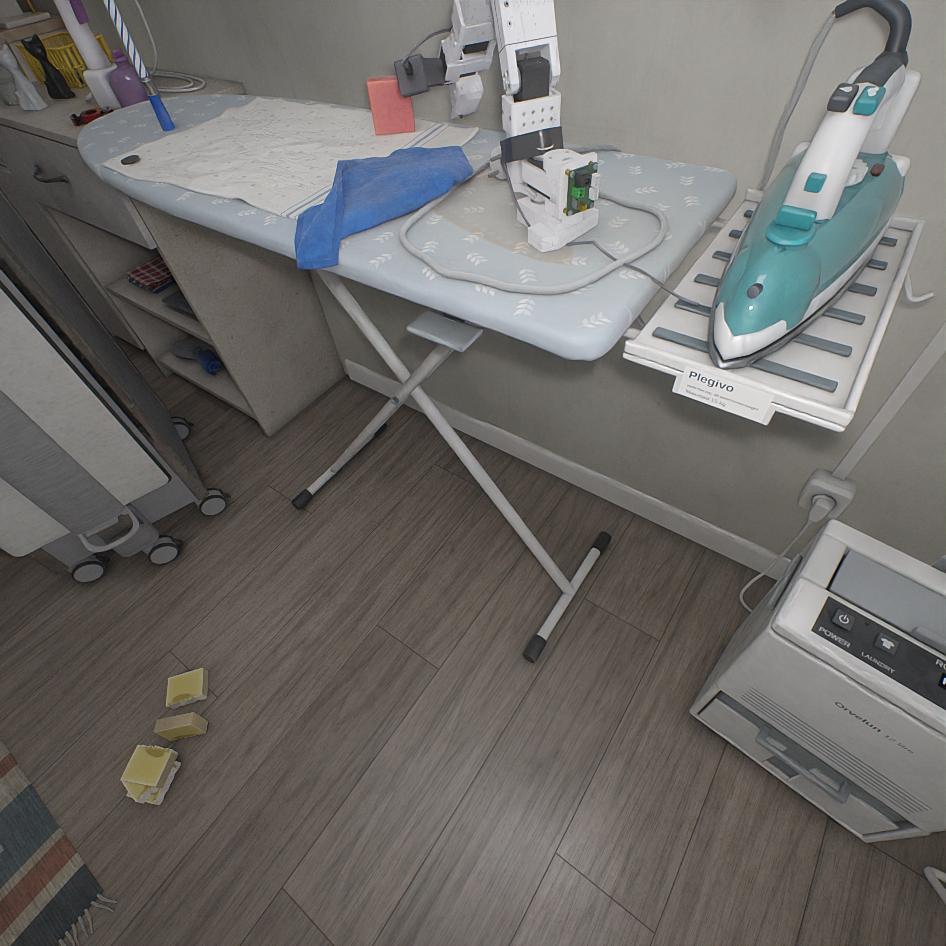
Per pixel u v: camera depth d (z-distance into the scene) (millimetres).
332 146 772
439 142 748
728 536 1251
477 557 1356
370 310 1507
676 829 964
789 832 948
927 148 610
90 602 1362
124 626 1311
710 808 980
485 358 1349
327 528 1451
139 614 1329
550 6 476
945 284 687
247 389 1544
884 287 491
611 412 1212
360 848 984
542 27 481
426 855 969
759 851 934
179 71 1290
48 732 1163
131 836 1025
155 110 859
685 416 1092
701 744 1047
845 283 480
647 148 786
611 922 890
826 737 779
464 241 567
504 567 1331
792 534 1140
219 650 1252
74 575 1354
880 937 853
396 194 604
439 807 1015
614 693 1121
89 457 1088
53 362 944
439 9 827
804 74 493
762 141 698
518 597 1277
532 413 1389
